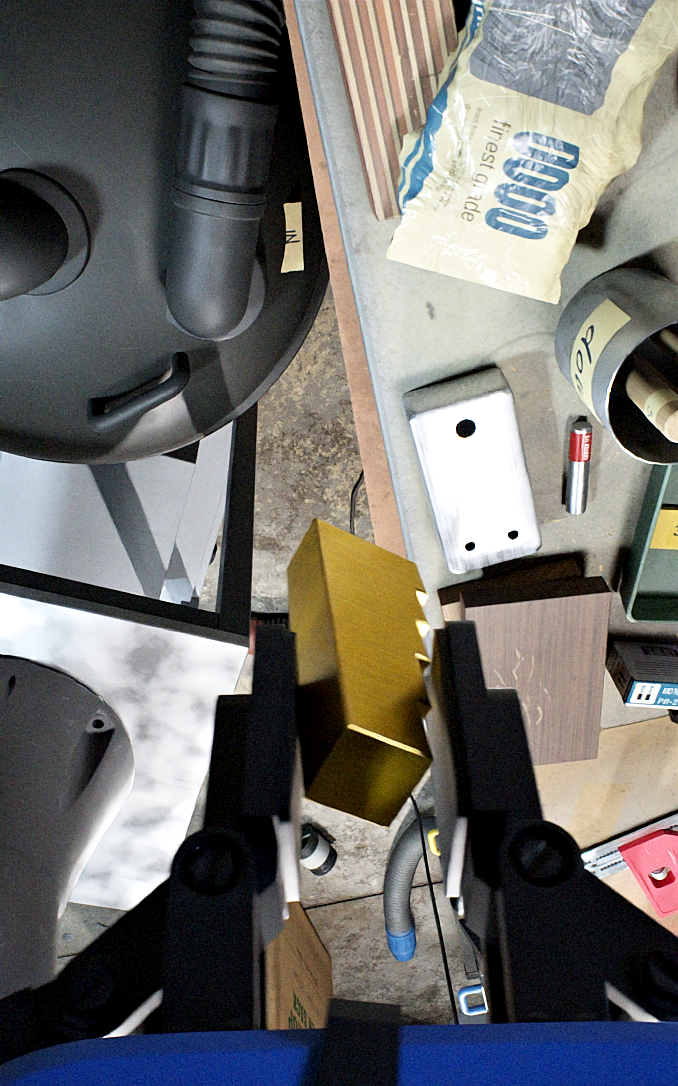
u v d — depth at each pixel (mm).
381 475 624
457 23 418
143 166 711
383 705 150
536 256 426
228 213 656
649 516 540
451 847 141
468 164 396
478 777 134
